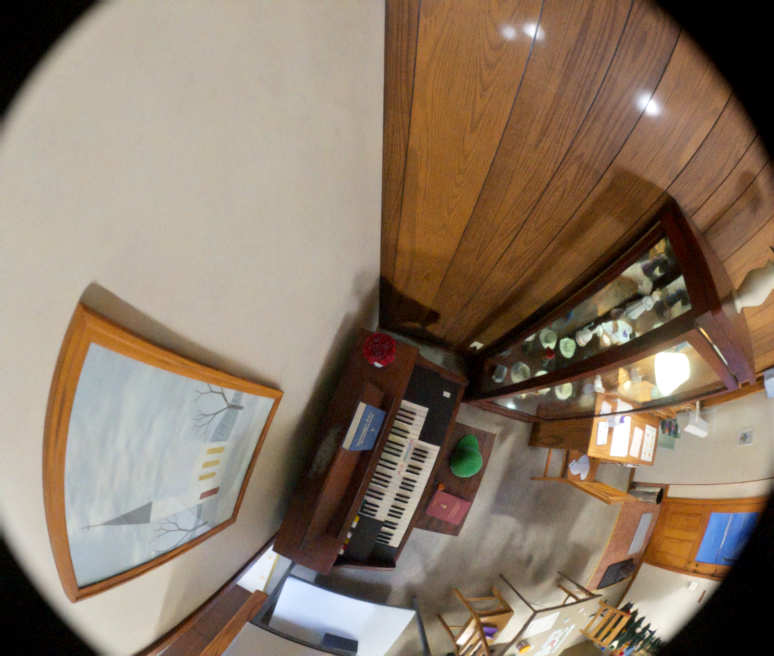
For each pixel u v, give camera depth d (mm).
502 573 1244
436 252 1003
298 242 433
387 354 799
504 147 479
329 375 1022
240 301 331
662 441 1016
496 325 1340
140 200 126
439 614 1103
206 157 172
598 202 452
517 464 1651
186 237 197
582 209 506
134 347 155
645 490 1108
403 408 1123
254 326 389
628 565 822
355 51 263
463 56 294
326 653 458
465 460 1144
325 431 923
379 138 576
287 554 709
